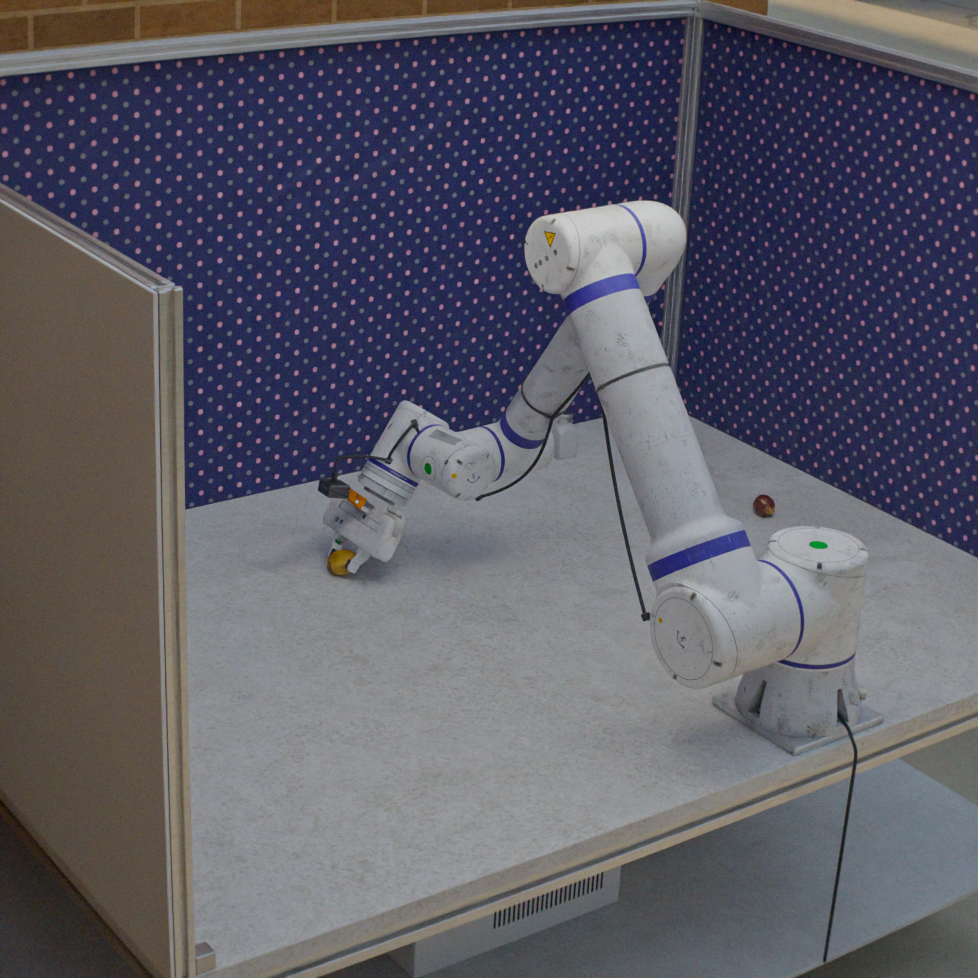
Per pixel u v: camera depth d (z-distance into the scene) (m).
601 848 2.848
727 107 4.104
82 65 3.337
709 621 2.887
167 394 2.168
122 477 2.272
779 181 4.021
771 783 3.028
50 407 2.415
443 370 4.062
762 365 4.172
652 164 4.198
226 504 3.842
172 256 3.604
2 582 2.679
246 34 3.521
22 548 2.589
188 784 2.369
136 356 2.179
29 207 2.419
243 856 2.739
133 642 2.339
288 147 3.667
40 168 3.391
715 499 2.984
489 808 2.885
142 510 2.243
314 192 3.735
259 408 3.831
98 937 3.353
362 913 2.629
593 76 4.025
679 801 2.925
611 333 2.995
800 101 3.925
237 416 3.808
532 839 2.814
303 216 3.739
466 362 4.089
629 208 3.083
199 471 3.800
